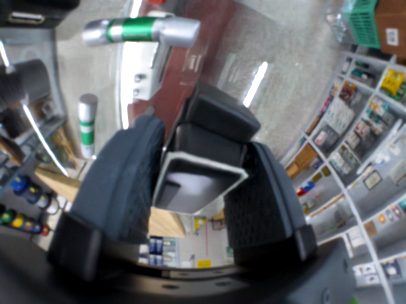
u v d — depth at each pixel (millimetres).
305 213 1080
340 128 774
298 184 1375
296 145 1347
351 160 628
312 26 420
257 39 627
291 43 604
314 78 809
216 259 2631
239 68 813
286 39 586
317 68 722
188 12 250
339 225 558
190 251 2668
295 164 1324
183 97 521
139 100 495
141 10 200
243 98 1004
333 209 741
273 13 432
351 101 591
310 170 1224
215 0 215
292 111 1110
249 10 446
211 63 424
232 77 867
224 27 309
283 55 700
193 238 3021
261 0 362
